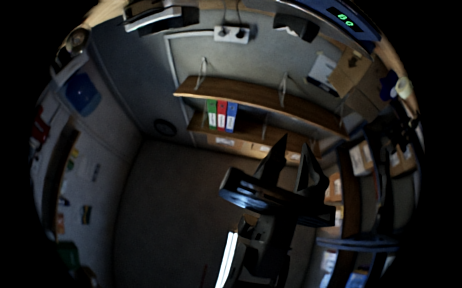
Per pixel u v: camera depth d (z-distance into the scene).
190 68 0.624
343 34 0.062
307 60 0.413
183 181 1.464
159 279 0.807
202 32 0.388
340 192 0.769
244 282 0.072
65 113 0.310
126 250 0.911
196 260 1.032
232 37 0.389
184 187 1.432
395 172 0.210
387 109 0.285
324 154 1.065
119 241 0.947
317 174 0.109
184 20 0.172
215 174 1.536
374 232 0.135
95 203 0.757
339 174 0.788
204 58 0.548
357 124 0.601
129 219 1.140
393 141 0.130
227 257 1.056
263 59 0.500
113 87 0.749
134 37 0.357
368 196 0.568
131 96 0.883
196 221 1.261
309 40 0.167
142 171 1.465
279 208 0.088
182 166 1.551
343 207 0.629
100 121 0.783
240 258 0.085
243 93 0.602
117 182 1.182
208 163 1.596
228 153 1.657
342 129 0.578
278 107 0.575
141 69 0.612
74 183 0.485
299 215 0.087
